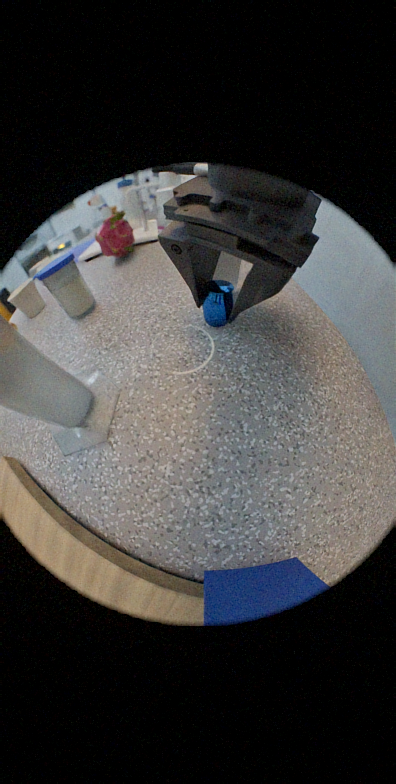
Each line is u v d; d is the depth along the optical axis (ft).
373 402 0.367
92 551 0.187
